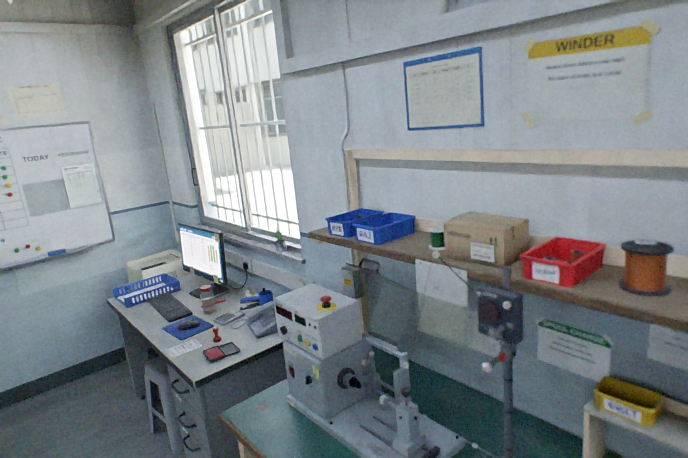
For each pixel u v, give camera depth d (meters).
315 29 1.950
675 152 1.053
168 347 2.263
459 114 1.503
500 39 1.344
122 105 3.496
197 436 2.154
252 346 2.189
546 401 1.500
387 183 1.830
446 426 1.529
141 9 3.342
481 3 1.416
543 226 1.372
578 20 1.176
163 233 3.811
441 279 1.358
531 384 1.529
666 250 1.007
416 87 1.611
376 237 1.580
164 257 3.607
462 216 1.413
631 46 1.100
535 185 1.362
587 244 1.227
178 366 2.076
